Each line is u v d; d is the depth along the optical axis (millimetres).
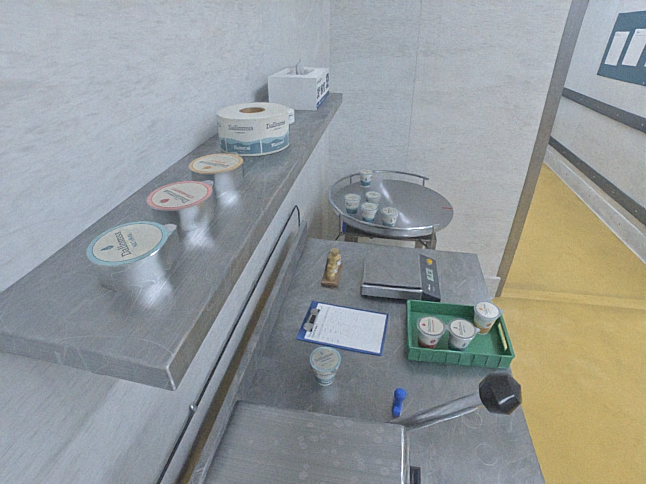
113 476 470
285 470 277
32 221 329
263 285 1148
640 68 2884
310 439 301
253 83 894
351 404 820
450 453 711
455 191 2041
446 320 1047
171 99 550
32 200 327
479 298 1134
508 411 301
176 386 253
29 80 311
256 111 641
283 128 610
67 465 391
